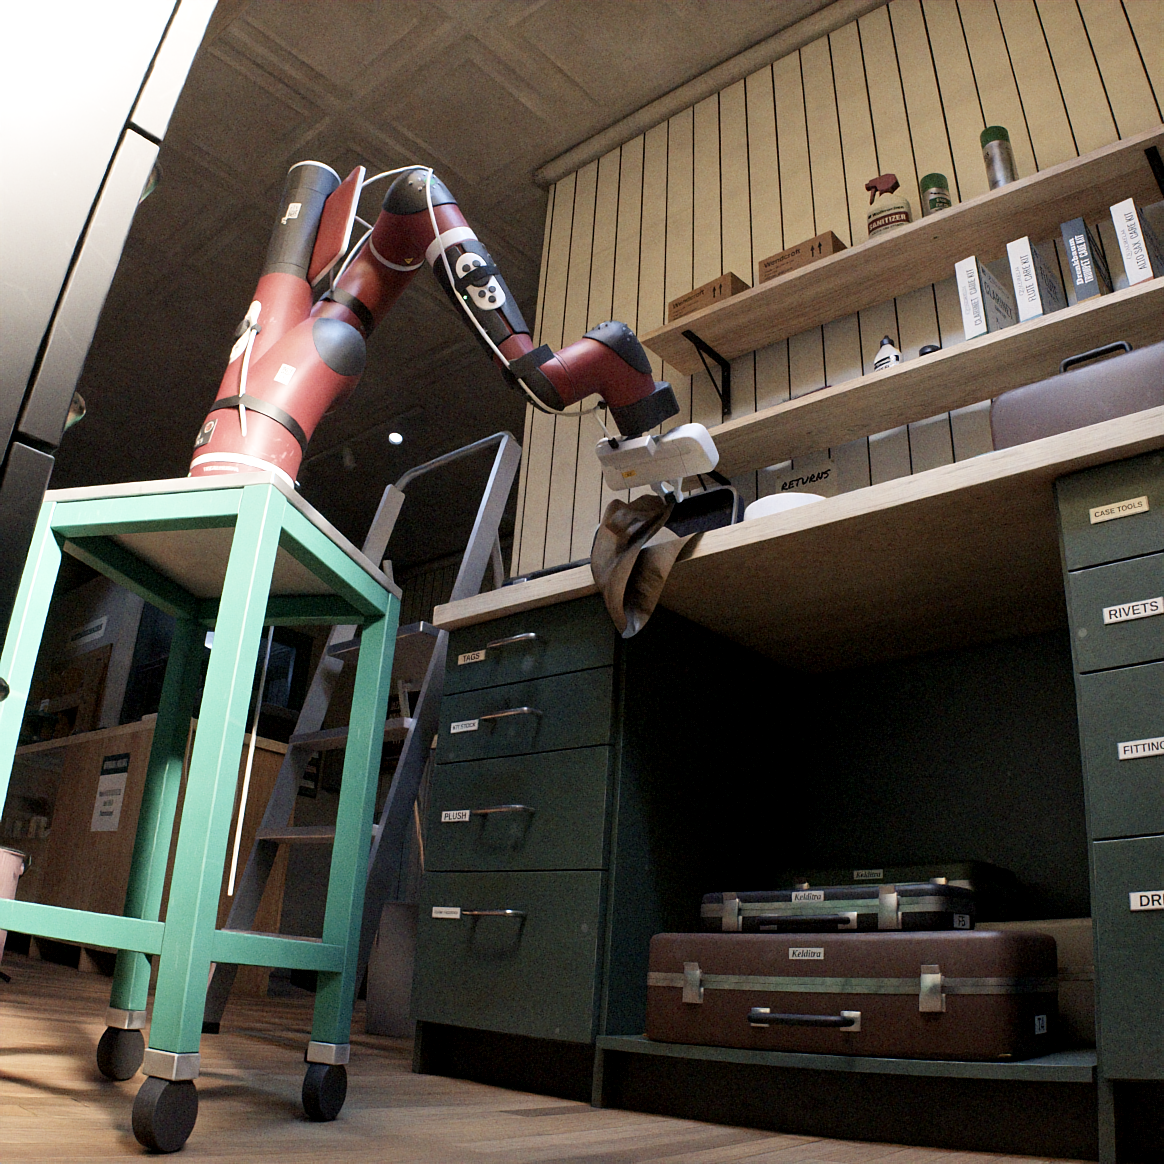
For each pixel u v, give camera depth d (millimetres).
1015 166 1961
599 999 1454
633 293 2926
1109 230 1945
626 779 1591
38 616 1083
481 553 2203
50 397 372
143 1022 1201
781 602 1711
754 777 1874
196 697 3821
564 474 2863
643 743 1643
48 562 1103
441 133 3317
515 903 1610
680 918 1621
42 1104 933
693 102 3030
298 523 1095
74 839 3765
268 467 1231
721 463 2346
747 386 2505
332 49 2988
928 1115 1111
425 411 5066
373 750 1247
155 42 436
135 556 1263
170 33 446
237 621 984
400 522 6328
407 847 6136
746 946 1305
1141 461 1156
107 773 3725
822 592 1657
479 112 3217
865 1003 1169
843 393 2032
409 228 1615
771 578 1615
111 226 406
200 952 873
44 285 376
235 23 2892
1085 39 2122
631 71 3019
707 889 1693
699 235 2816
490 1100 1396
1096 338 1772
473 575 2171
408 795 1913
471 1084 1568
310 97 3172
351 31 2919
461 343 4489
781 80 2802
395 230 1645
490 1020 1559
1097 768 1080
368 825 1222
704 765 1760
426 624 2113
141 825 1277
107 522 1084
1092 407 1446
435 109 3216
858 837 1888
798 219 2573
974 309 1894
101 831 3612
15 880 2290
